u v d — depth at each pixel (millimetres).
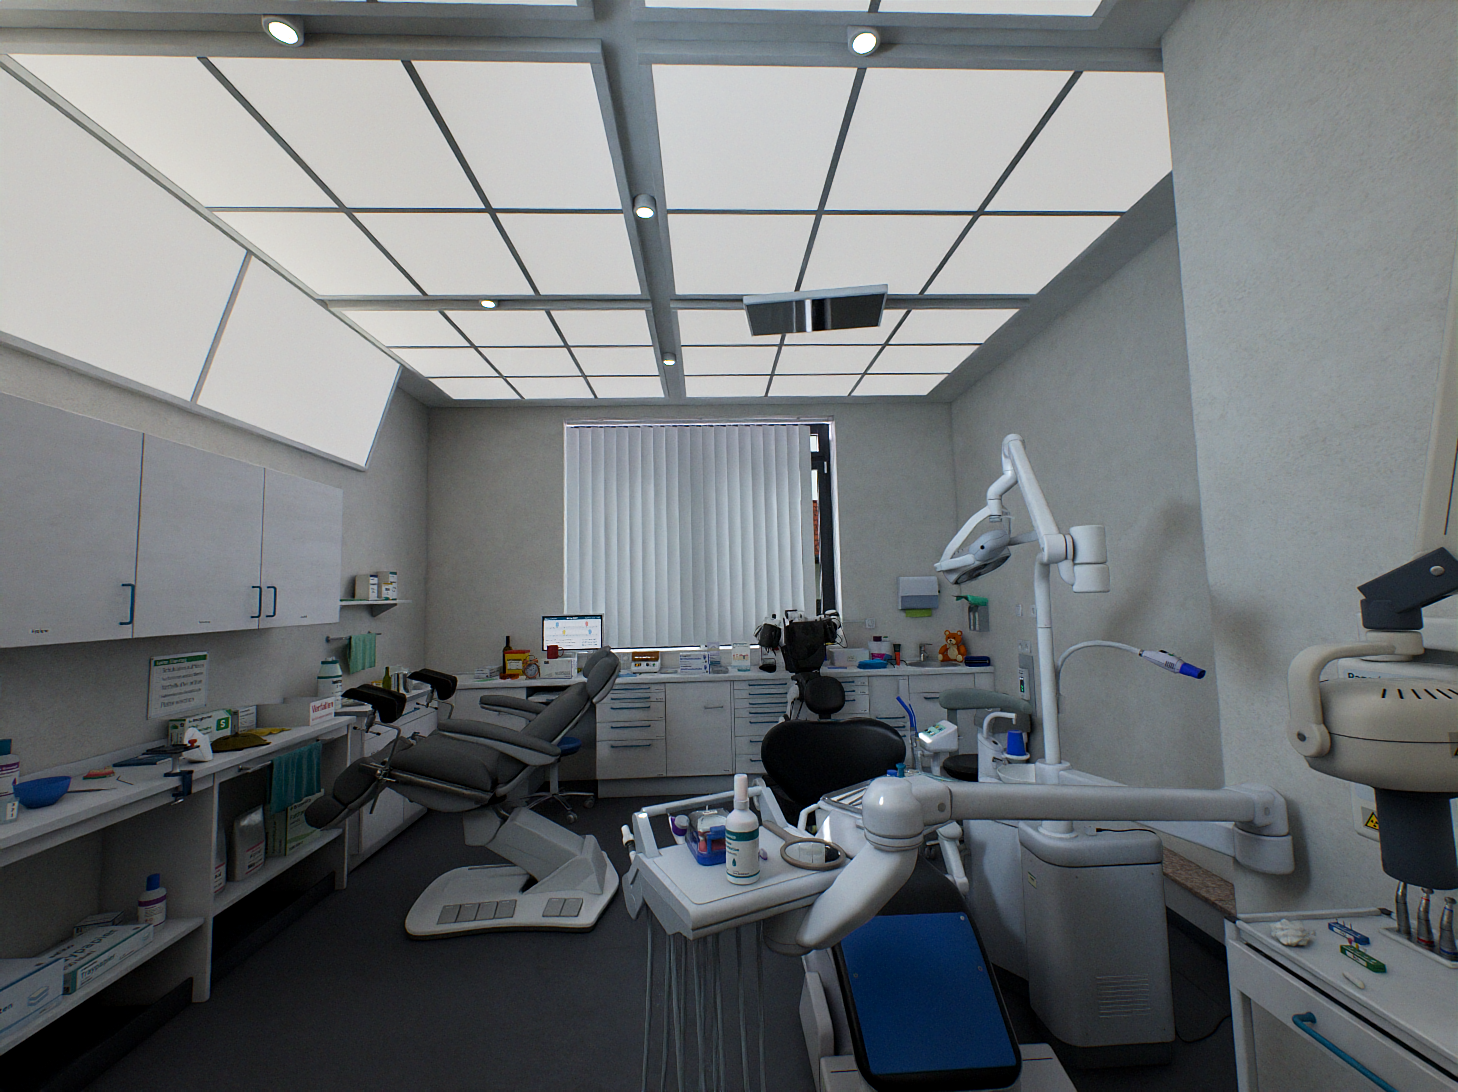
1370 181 1274
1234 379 1610
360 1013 2218
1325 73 1361
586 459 5298
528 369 4271
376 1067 1958
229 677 2969
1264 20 1504
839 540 5253
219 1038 2107
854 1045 1520
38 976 1776
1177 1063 1894
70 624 1919
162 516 2251
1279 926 1136
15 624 1766
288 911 2832
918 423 5370
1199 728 2727
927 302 3464
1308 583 1423
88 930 2173
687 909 1077
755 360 4209
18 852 1700
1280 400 1483
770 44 1822
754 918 1121
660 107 2008
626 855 3515
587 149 2188
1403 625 802
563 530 5154
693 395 4915
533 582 5106
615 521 5275
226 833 2931
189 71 1830
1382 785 765
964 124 2114
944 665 5008
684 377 4496
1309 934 1112
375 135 2098
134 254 2326
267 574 2782
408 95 1936
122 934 2101
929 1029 1533
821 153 2237
